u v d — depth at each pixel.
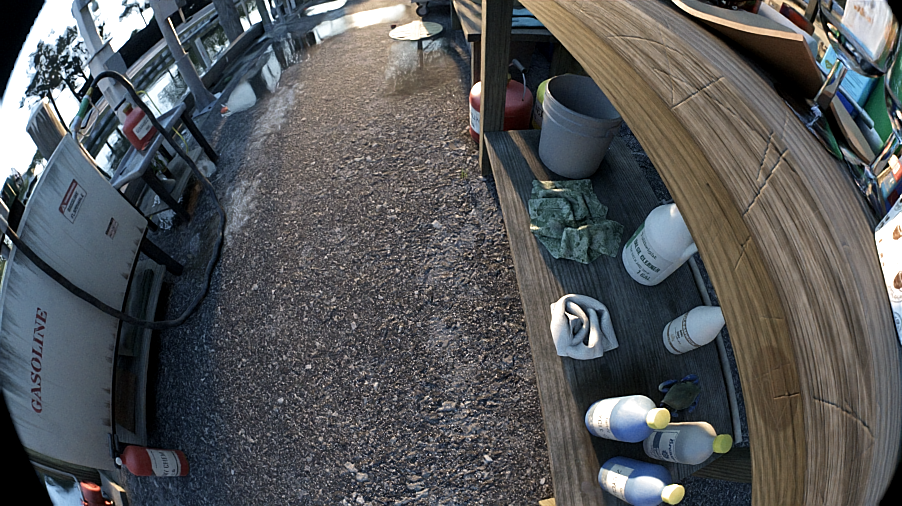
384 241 1.019
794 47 0.055
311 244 1.018
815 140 0.065
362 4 2.652
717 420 0.490
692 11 0.110
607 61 0.235
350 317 0.884
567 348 0.598
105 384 0.380
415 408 0.752
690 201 0.171
